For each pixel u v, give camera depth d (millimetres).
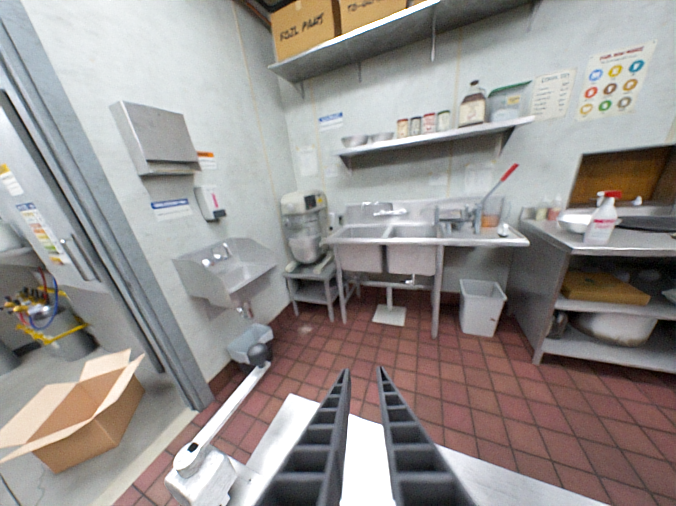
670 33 1149
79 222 1308
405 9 1274
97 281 1438
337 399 103
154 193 1123
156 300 1136
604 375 1343
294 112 2059
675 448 988
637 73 1236
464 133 1418
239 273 1534
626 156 1493
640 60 1215
